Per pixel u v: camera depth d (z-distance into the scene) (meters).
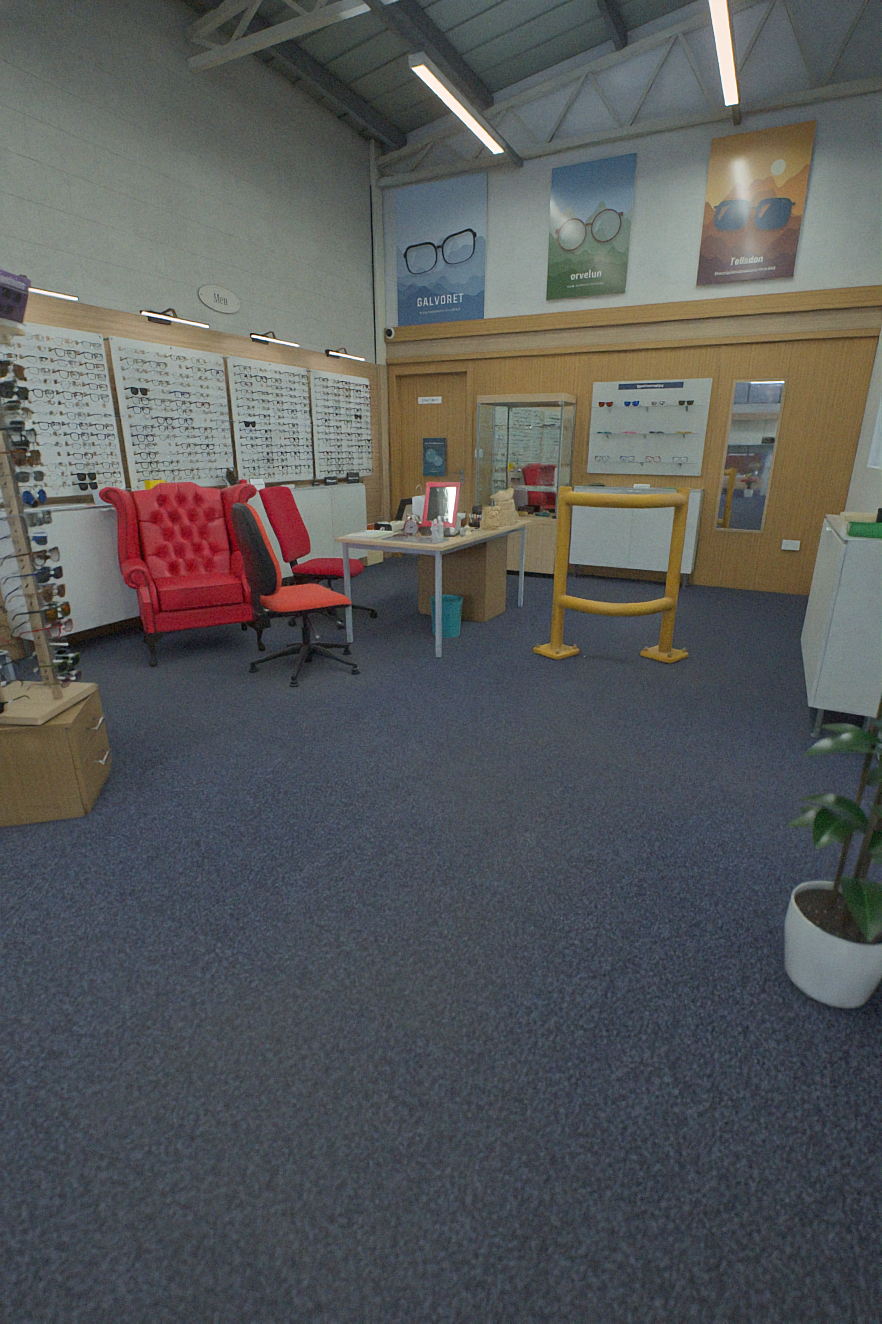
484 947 1.692
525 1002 1.523
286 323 5.643
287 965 1.629
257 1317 0.958
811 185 4.955
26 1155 1.178
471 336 6.517
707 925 1.771
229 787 2.483
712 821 2.269
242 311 5.175
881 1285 0.994
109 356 4.203
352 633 4.312
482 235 6.171
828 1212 1.095
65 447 3.919
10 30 3.407
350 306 6.408
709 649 4.222
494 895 1.890
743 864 2.033
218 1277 1.005
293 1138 1.216
